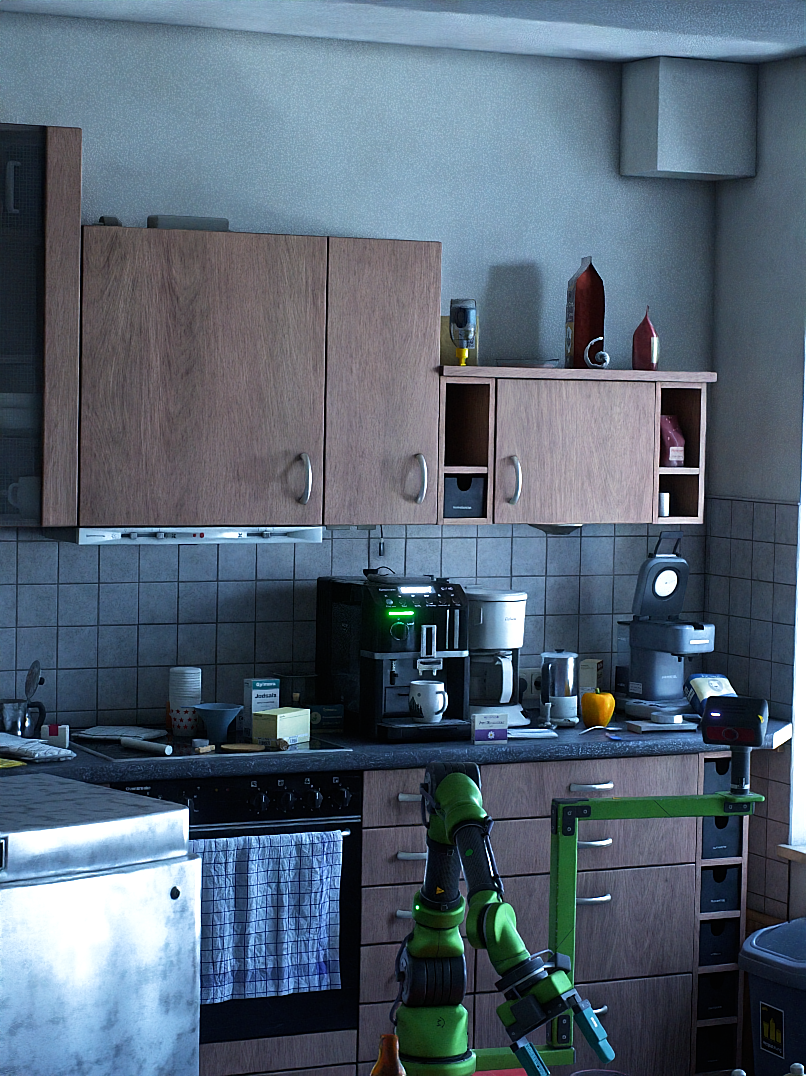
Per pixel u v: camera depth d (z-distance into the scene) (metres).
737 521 6.802
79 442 5.810
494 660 6.388
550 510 6.341
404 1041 3.777
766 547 6.682
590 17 4.569
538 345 6.689
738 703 3.912
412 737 6.038
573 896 3.888
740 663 6.793
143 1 5.825
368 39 6.388
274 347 5.997
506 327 6.645
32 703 5.966
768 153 6.673
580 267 6.617
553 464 6.338
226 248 5.931
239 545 6.348
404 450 6.158
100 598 6.200
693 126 6.633
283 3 5.818
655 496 6.474
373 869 5.918
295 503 6.043
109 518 5.845
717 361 6.896
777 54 6.510
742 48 6.413
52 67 6.078
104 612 6.206
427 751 5.945
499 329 6.636
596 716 6.345
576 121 6.700
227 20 6.103
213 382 5.936
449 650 6.148
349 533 6.477
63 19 6.083
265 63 6.313
